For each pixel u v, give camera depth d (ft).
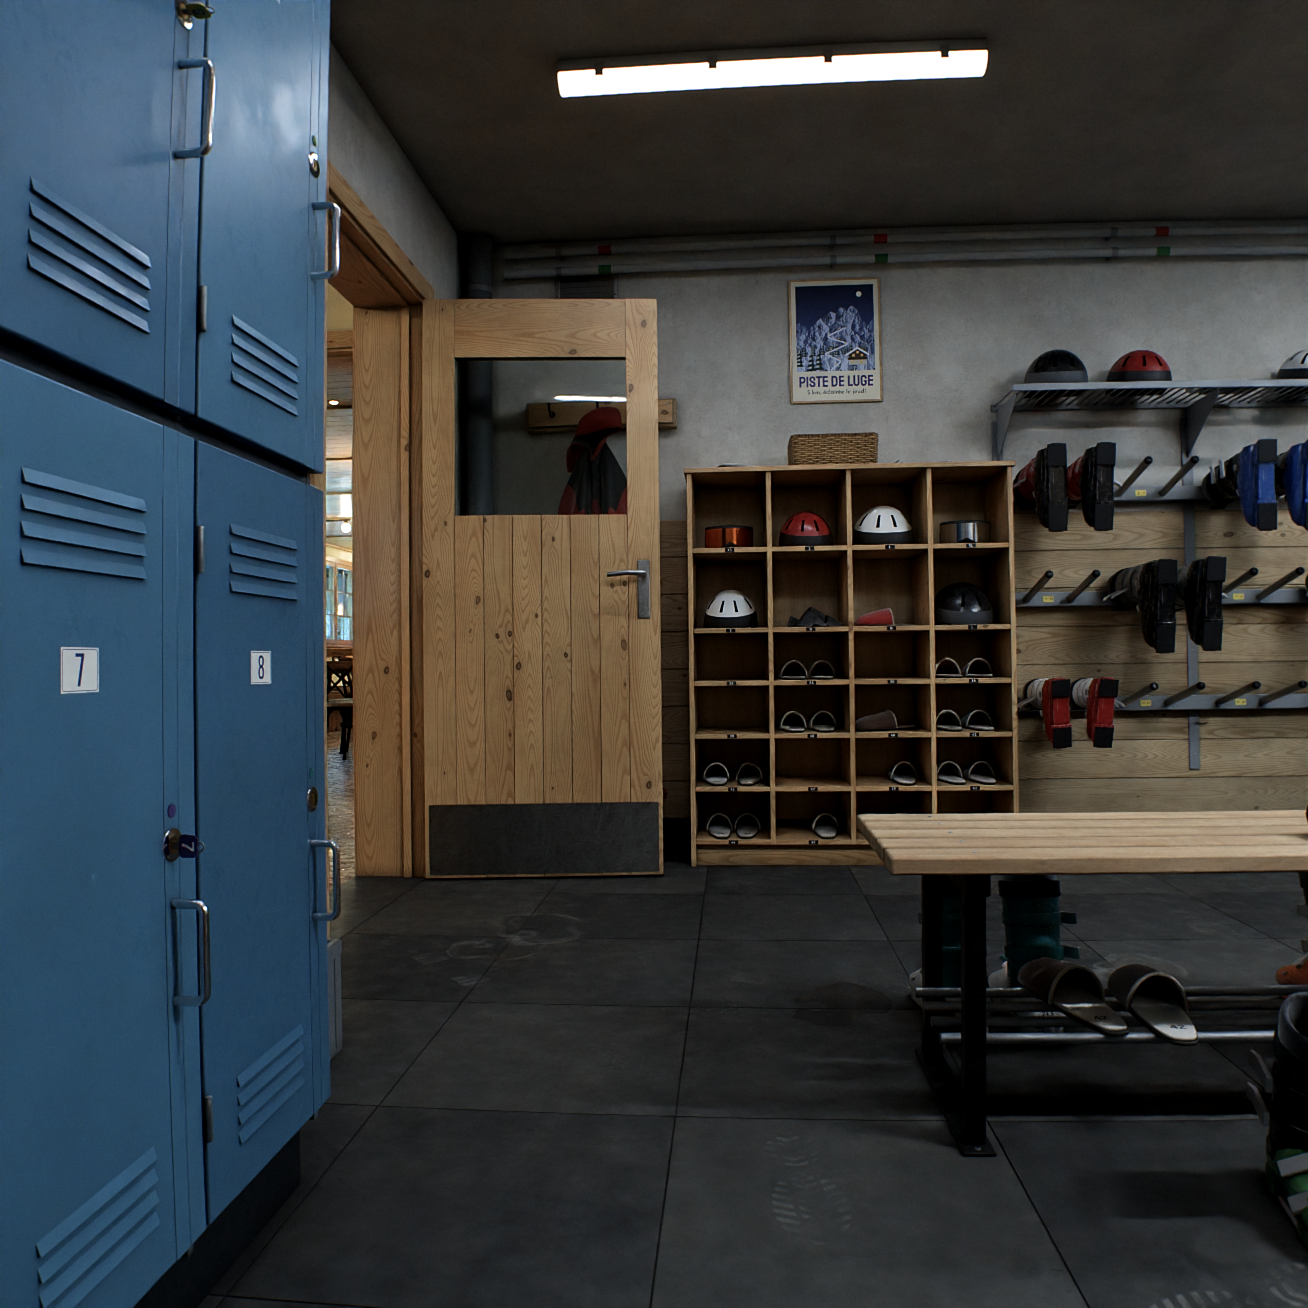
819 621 11.284
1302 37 8.224
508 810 10.697
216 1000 3.393
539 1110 5.118
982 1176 4.364
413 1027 6.319
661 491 12.464
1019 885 6.052
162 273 3.115
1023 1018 5.030
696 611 12.319
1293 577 10.852
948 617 11.253
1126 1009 5.016
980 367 12.158
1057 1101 5.098
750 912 9.181
